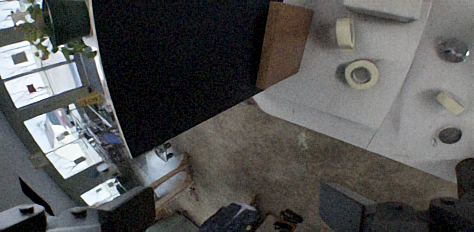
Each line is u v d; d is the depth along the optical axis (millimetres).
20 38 2999
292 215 2042
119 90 169
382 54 271
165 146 2908
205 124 2266
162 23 169
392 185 1227
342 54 311
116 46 146
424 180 1053
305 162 1651
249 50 306
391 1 168
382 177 1258
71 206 4697
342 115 363
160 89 208
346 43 258
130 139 205
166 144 3047
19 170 2532
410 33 229
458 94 258
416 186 1105
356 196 66
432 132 316
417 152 351
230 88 317
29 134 3926
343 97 346
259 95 552
